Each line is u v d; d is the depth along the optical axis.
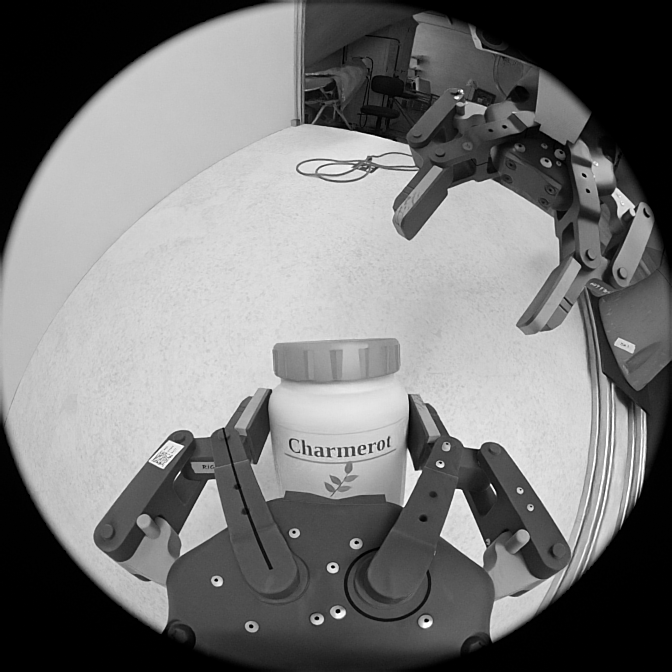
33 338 0.237
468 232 0.423
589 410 0.262
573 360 0.305
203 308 0.307
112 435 0.215
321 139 0.612
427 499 0.054
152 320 0.294
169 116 0.310
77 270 0.309
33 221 0.164
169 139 0.354
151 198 0.412
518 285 0.369
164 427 0.232
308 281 0.335
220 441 0.080
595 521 0.142
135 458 0.209
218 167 0.510
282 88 0.523
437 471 0.064
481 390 0.276
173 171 0.424
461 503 0.213
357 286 0.335
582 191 0.054
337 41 1.134
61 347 0.258
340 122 2.521
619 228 0.054
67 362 0.248
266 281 0.331
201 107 0.362
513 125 0.065
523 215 0.510
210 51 0.246
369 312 0.317
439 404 0.266
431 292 0.340
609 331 0.272
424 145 0.094
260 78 0.428
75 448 0.194
